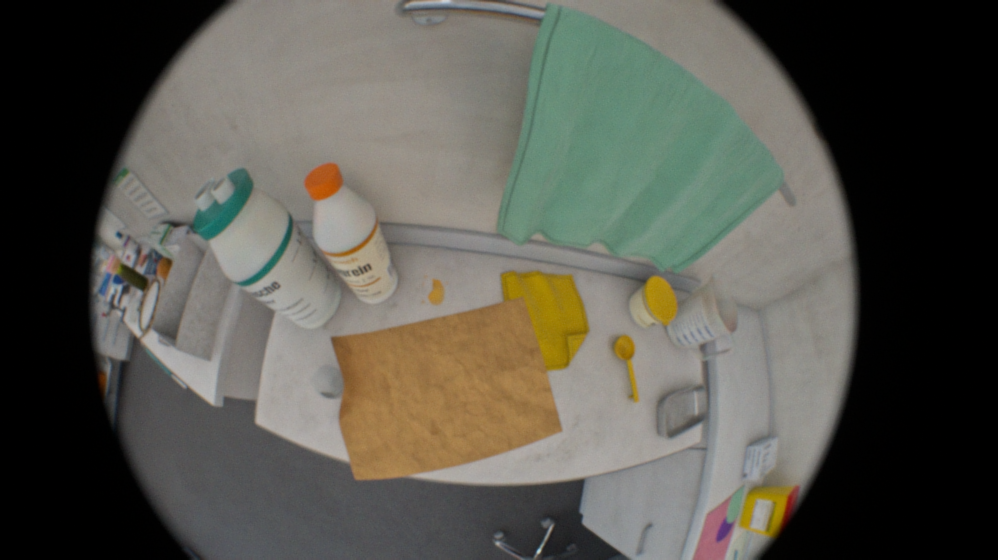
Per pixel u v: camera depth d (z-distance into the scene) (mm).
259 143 207
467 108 206
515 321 393
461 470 302
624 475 662
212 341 304
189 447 629
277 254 208
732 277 384
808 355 219
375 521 812
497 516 895
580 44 76
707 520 220
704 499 263
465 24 115
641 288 398
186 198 251
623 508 572
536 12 64
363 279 308
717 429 336
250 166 242
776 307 411
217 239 140
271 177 276
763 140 96
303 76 139
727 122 74
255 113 160
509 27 115
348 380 306
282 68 119
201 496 486
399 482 931
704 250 212
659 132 114
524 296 407
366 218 245
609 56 79
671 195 157
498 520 885
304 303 291
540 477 304
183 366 264
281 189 306
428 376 353
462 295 410
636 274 445
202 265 266
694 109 84
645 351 400
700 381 381
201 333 270
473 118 218
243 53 74
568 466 312
